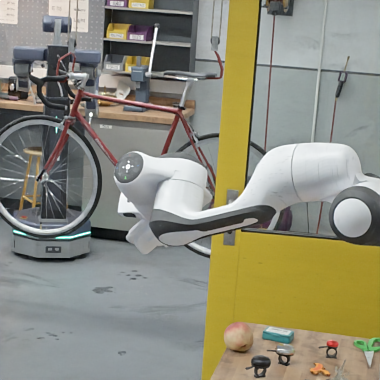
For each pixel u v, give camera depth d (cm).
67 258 638.1
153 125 659.1
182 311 550.7
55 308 541.2
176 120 511.6
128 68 696.9
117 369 462.8
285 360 268.3
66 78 506.6
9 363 461.0
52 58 602.4
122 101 515.4
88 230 638.7
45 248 622.6
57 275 600.6
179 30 701.2
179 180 193.2
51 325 514.6
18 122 529.9
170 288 590.5
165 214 190.8
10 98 683.7
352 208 171.0
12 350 477.0
